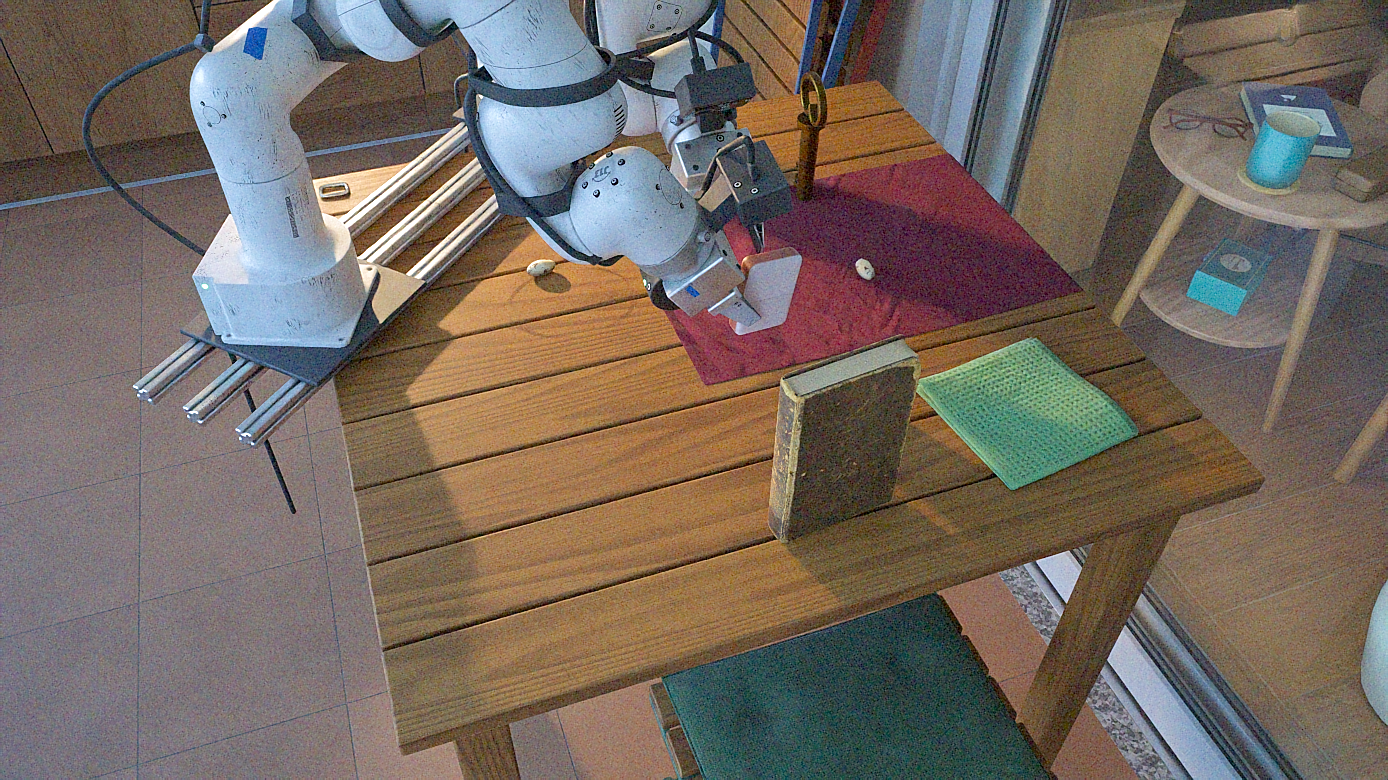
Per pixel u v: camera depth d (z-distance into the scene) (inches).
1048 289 46.74
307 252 40.99
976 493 38.48
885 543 36.86
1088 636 46.84
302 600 69.90
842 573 35.95
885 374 33.03
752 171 35.67
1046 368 42.46
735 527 37.33
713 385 42.40
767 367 43.11
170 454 78.98
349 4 32.00
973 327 44.97
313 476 77.52
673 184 35.45
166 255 96.10
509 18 31.05
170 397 83.23
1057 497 38.37
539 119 32.83
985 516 37.73
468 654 33.67
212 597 70.03
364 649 67.31
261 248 40.26
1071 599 47.42
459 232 48.25
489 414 41.19
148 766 61.73
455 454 39.71
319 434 80.49
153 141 101.64
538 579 35.72
